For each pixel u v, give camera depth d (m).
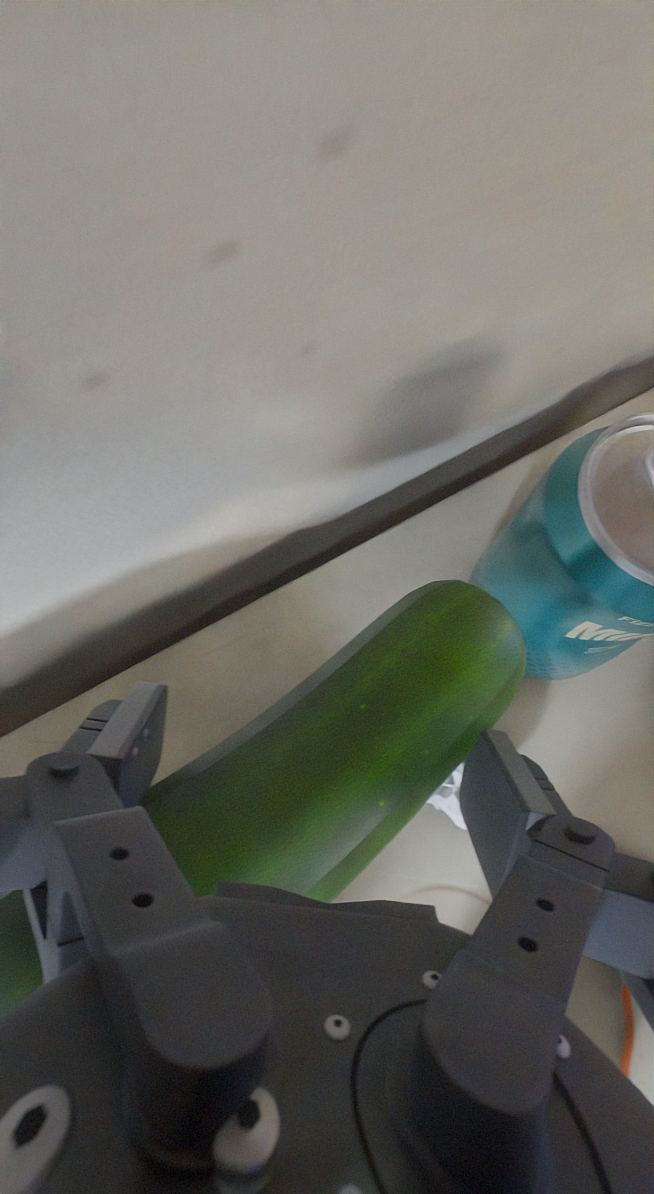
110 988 0.064
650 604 0.179
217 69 0.100
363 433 0.249
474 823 0.142
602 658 0.236
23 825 0.100
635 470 0.184
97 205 0.109
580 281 0.232
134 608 0.281
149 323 0.140
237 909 0.083
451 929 0.085
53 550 0.202
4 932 0.113
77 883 0.075
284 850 0.127
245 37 0.099
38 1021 0.063
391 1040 0.067
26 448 0.154
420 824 0.255
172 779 0.140
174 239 0.124
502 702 0.149
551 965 0.073
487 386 0.274
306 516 0.294
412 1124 0.059
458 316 0.209
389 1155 0.057
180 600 0.302
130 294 0.130
